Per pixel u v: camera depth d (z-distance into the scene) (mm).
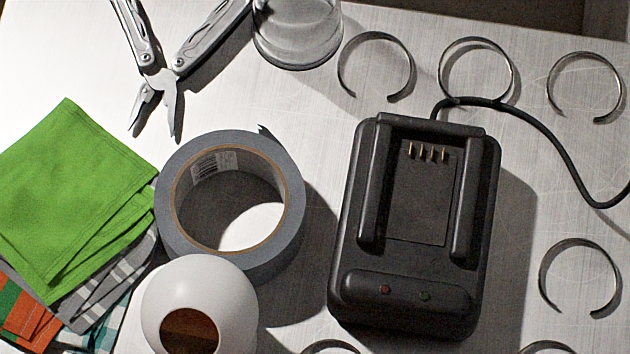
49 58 1150
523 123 1130
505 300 1077
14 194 1085
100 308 1068
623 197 1043
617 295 1079
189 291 959
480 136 1066
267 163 1074
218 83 1142
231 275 975
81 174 1103
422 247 1047
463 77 1145
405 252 1045
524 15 2157
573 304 1076
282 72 1146
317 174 1114
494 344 1065
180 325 961
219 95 1139
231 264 989
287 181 1064
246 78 1144
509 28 1161
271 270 1063
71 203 1088
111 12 1166
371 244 1039
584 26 2113
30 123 1130
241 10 1147
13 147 1104
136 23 1143
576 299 1077
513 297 1078
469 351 1063
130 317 1072
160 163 1117
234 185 1111
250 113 1133
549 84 1142
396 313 1030
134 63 1149
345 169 1116
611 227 1098
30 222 1080
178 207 1087
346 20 1163
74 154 1111
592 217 1101
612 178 1113
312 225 1099
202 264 974
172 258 1074
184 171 1068
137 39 1137
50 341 1063
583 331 1068
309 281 1082
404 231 1050
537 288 1081
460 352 1062
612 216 1102
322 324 1070
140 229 1085
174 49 1153
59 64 1148
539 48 1154
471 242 1048
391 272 1040
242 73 1146
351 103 1136
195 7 1167
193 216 1101
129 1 1155
